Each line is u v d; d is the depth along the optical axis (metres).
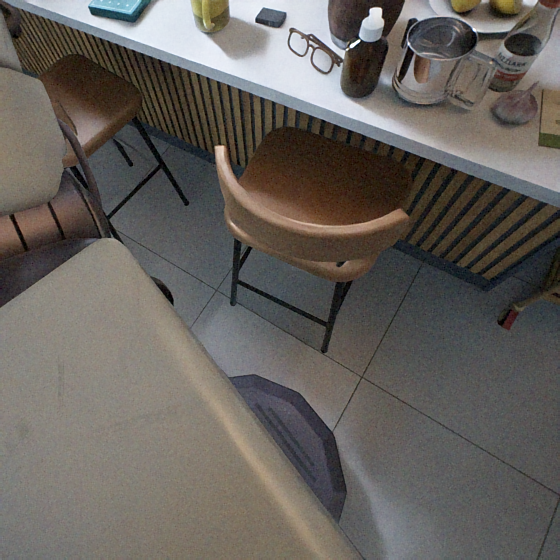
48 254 0.191
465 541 1.139
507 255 1.204
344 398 1.346
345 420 1.318
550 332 1.327
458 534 1.148
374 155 0.973
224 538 0.103
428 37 0.667
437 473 1.217
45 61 1.979
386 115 0.696
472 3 0.728
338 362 1.399
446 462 1.225
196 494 0.108
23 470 0.118
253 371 1.432
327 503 1.024
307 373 1.399
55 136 0.238
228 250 1.649
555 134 0.624
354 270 0.863
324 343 1.337
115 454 0.116
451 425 1.263
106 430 0.119
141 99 1.212
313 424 1.124
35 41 1.864
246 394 1.167
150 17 0.917
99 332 0.132
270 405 1.143
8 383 0.130
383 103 0.708
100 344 0.130
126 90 1.209
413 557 1.143
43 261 0.186
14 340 0.136
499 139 0.641
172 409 0.118
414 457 1.244
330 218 0.922
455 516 1.166
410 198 1.244
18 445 0.121
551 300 1.162
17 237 0.206
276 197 0.968
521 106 0.616
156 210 1.789
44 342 0.134
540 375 1.280
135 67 1.549
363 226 0.705
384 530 1.180
